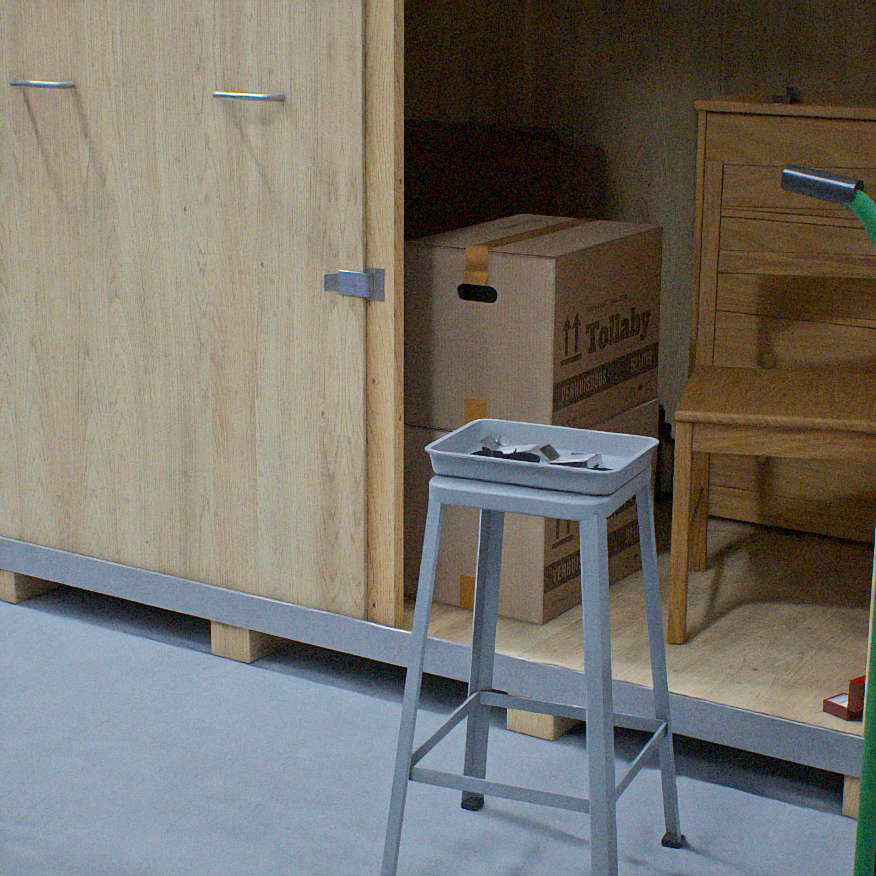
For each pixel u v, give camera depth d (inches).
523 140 181.03
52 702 142.23
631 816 124.08
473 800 125.01
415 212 186.72
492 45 193.45
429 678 147.34
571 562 146.53
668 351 189.88
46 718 139.28
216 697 143.36
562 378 140.54
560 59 189.57
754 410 135.73
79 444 155.22
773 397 139.71
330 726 138.14
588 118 189.26
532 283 138.37
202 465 148.39
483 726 123.49
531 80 191.85
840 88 174.56
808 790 128.07
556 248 140.57
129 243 147.67
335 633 143.92
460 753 133.64
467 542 146.17
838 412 135.28
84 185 148.95
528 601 144.29
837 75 174.46
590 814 106.53
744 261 149.26
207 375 146.17
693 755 133.53
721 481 169.43
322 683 146.21
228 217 141.78
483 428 115.34
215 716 139.82
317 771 130.58
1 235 155.05
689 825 122.85
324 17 133.32
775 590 152.41
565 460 110.49
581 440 113.05
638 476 109.65
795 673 134.92
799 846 120.06
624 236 146.72
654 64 184.15
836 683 133.13
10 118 151.76
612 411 148.98
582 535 104.32
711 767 131.59
